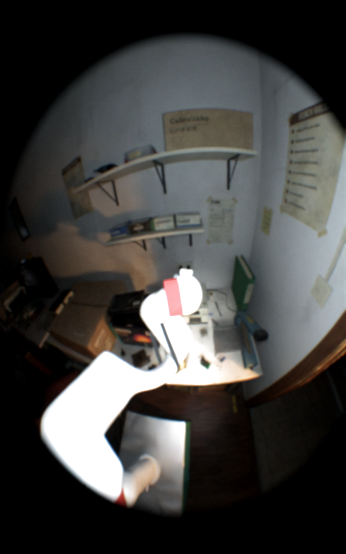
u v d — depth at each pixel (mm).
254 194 724
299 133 254
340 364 692
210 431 781
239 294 891
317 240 303
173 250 987
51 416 58
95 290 908
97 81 300
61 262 1081
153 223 704
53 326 608
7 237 809
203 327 863
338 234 208
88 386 106
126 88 373
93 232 903
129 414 472
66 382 665
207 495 373
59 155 513
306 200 326
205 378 607
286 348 483
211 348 739
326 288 265
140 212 831
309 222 332
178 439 394
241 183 698
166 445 372
